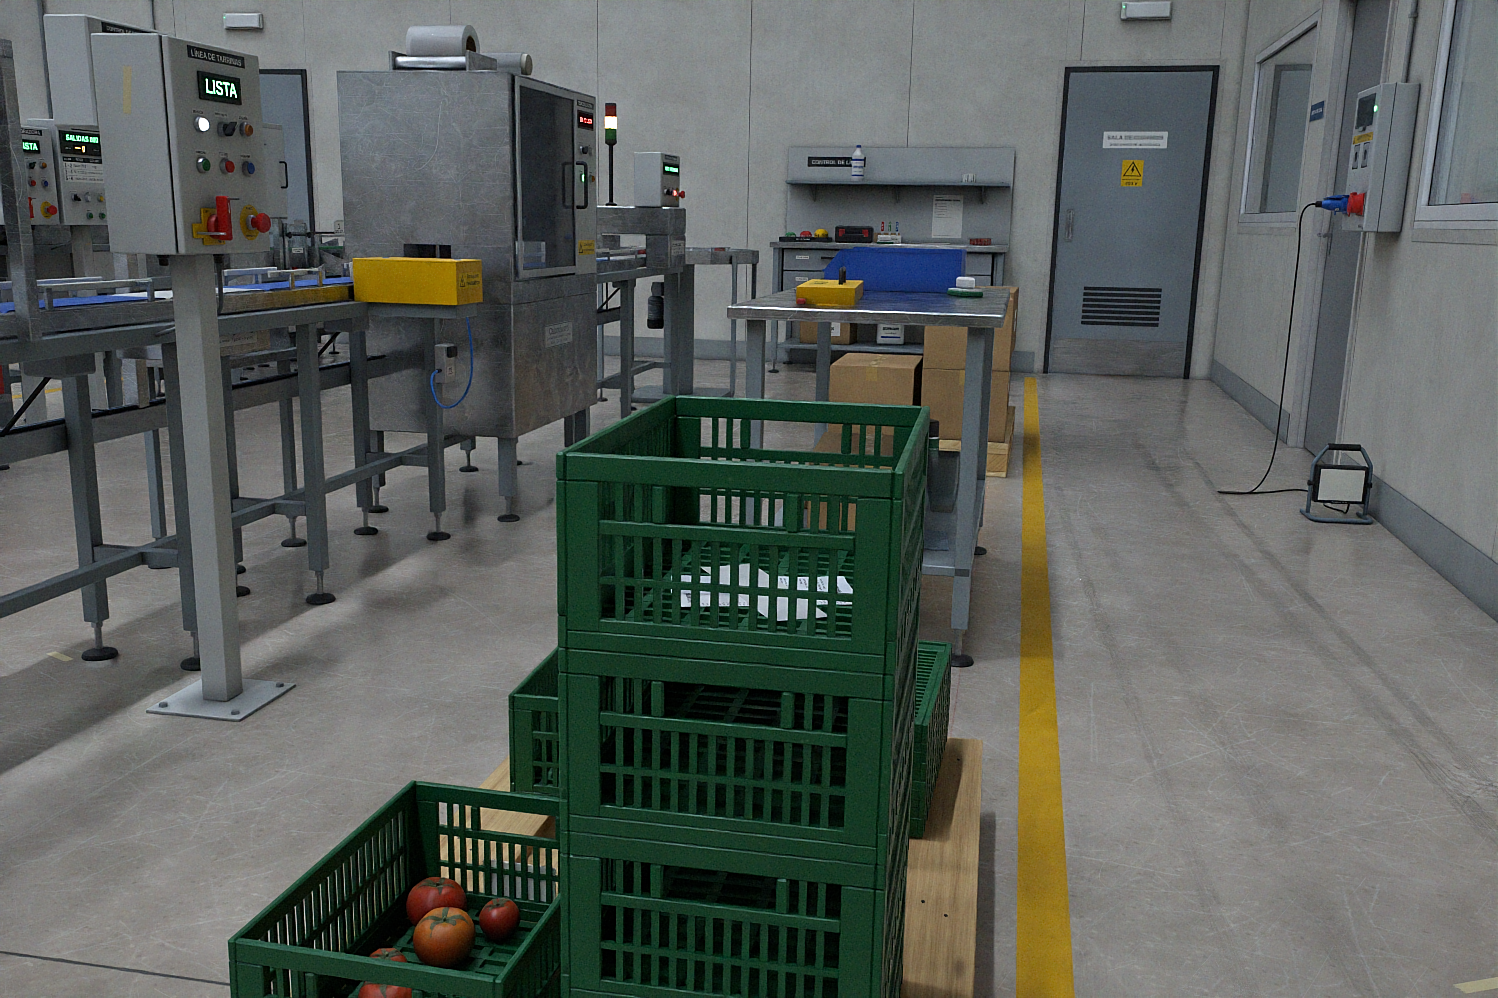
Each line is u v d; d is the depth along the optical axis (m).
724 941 1.191
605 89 9.641
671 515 1.514
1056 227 9.166
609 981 1.221
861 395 5.602
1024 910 2.045
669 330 7.610
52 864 2.137
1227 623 3.548
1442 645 3.399
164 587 3.693
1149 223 9.032
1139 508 4.967
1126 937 1.976
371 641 3.262
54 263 6.163
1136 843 2.276
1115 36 8.847
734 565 1.114
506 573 3.901
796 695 1.537
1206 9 8.698
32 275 2.410
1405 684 3.102
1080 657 3.244
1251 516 4.867
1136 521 4.748
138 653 3.146
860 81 9.251
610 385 6.262
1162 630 3.474
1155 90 8.851
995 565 4.099
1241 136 8.583
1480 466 3.824
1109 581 3.941
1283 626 3.531
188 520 2.971
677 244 6.614
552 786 2.043
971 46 9.050
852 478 1.075
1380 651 3.340
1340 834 2.328
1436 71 4.507
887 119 9.266
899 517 1.075
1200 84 8.786
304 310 3.385
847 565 1.426
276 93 10.170
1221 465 5.895
